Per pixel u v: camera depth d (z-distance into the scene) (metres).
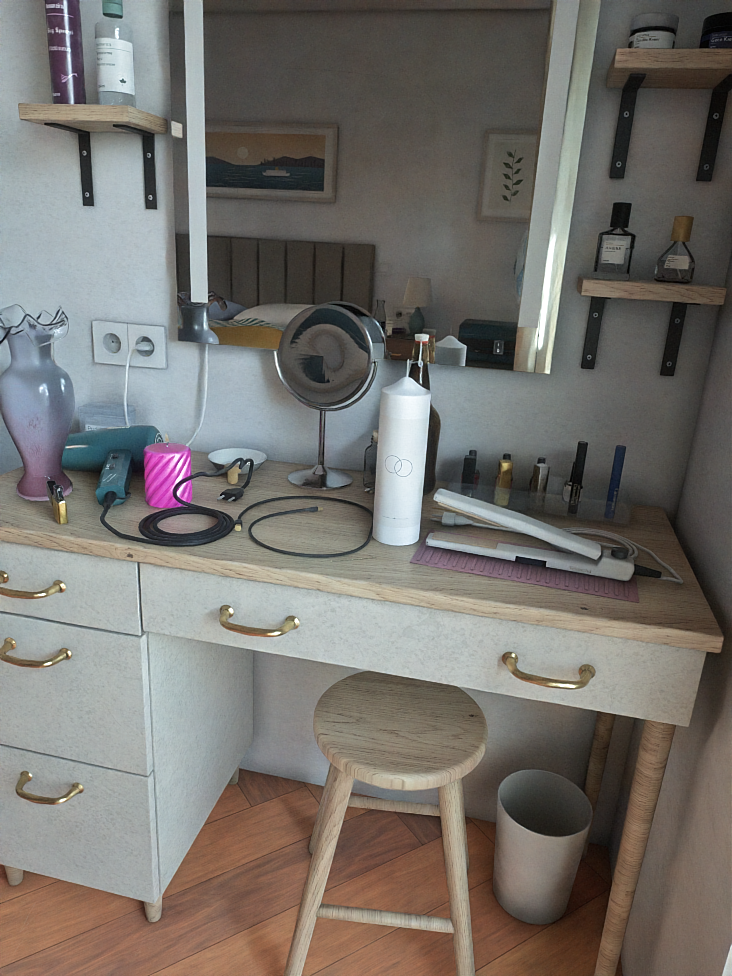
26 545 1.053
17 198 1.375
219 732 1.421
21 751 1.185
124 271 1.371
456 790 1.097
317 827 1.418
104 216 1.347
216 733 1.405
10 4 1.268
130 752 1.130
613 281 1.061
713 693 0.945
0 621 1.109
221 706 1.414
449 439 1.327
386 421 1.000
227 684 1.431
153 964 1.221
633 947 1.197
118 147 1.302
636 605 0.910
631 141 1.117
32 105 1.179
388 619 0.954
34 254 1.403
